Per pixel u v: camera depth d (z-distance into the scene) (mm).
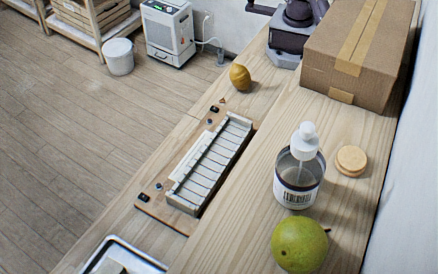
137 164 1825
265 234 423
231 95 1268
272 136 561
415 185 287
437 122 290
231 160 999
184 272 365
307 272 359
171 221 829
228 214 440
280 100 630
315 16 981
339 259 403
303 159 410
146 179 939
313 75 639
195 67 2557
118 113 2099
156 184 904
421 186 263
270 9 1466
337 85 627
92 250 736
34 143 1789
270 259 395
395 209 337
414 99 498
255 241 413
